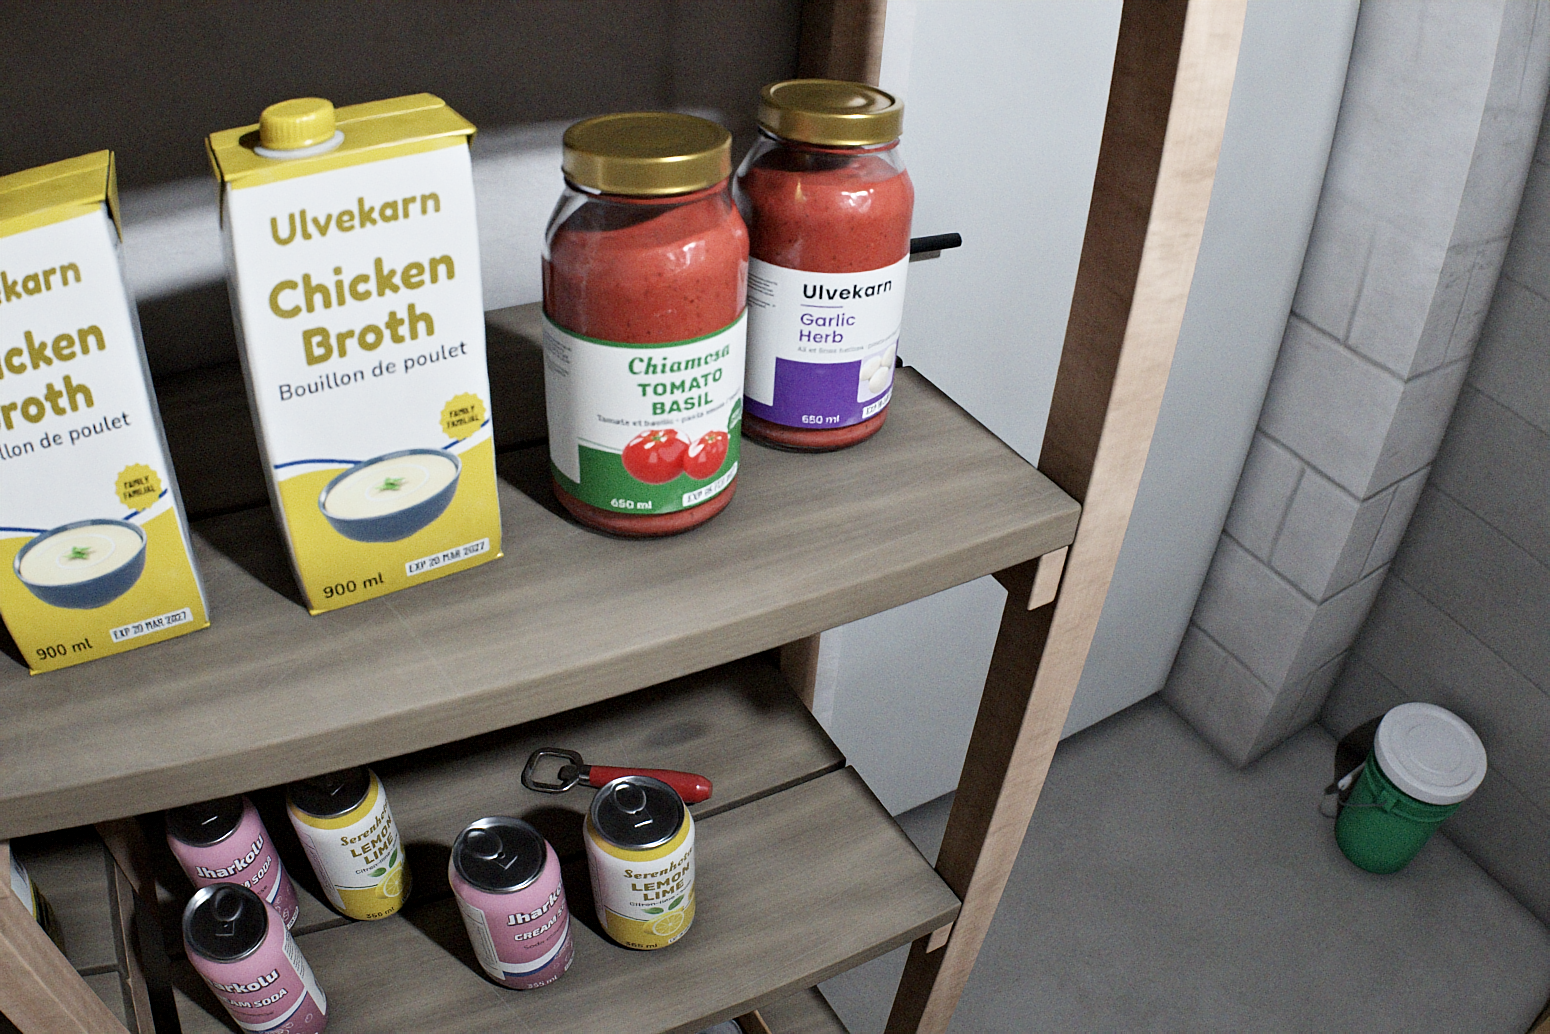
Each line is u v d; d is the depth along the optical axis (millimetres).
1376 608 1706
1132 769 1759
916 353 1149
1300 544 1569
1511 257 1364
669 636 404
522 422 524
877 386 514
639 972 602
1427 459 1538
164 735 320
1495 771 1488
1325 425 1490
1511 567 1441
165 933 550
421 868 648
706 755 774
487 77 562
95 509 320
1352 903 1478
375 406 365
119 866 617
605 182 381
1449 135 1202
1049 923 1473
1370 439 1419
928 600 1371
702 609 418
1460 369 1453
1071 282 1221
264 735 331
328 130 320
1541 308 1332
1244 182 1306
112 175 302
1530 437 1384
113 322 300
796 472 506
